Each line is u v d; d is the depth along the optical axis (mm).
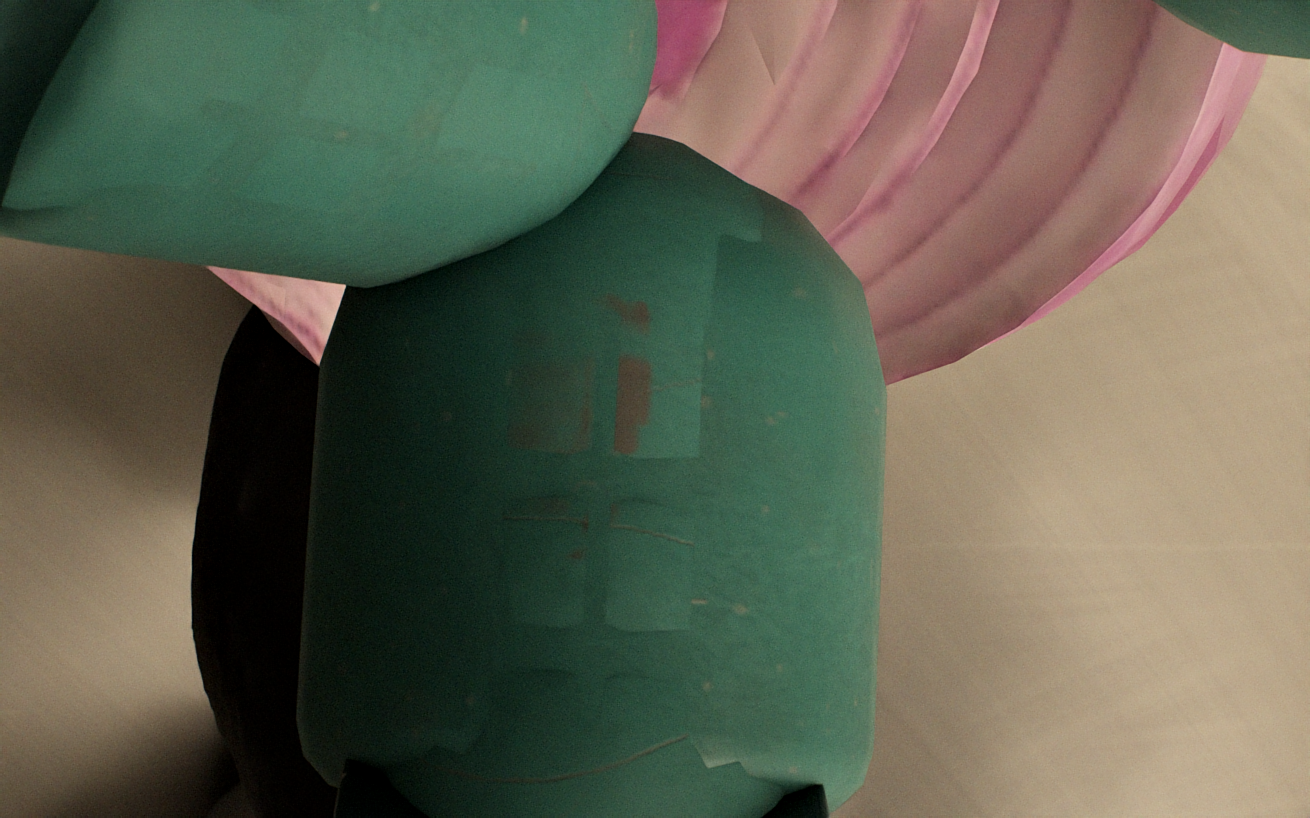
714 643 77
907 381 198
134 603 226
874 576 84
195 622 177
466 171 73
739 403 78
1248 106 174
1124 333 192
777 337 79
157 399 205
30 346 202
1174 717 227
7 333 201
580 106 74
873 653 85
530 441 77
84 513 217
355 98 67
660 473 77
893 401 199
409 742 77
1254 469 202
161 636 229
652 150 82
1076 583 214
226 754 242
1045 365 195
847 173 118
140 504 215
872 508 83
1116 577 213
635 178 80
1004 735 230
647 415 77
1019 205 113
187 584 223
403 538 78
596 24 73
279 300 134
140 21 61
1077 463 203
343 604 80
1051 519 208
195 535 181
